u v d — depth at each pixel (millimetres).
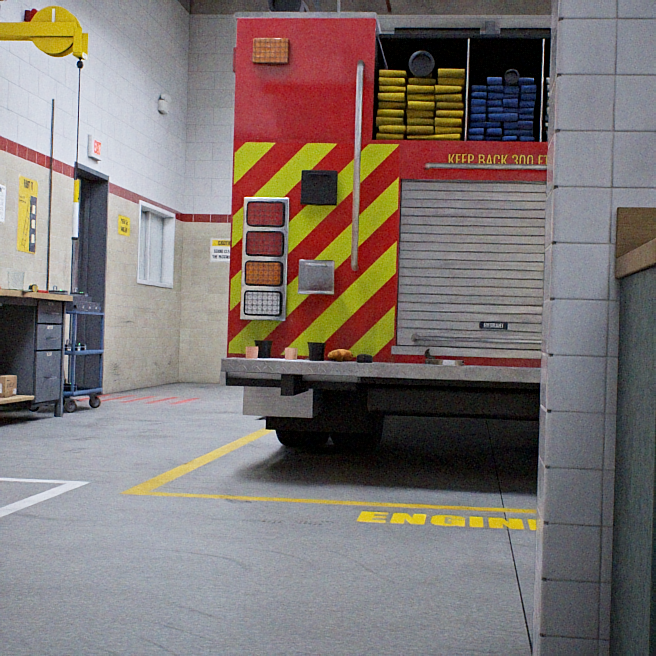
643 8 2426
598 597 2429
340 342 5796
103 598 3154
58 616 2946
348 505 4972
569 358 2438
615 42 2433
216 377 15380
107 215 12181
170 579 3415
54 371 8992
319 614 3050
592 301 2434
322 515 4682
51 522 4324
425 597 3284
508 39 5832
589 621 2430
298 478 5822
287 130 5832
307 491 5364
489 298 5744
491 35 5826
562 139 2442
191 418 9403
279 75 5838
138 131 13268
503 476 6166
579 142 2438
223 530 4266
